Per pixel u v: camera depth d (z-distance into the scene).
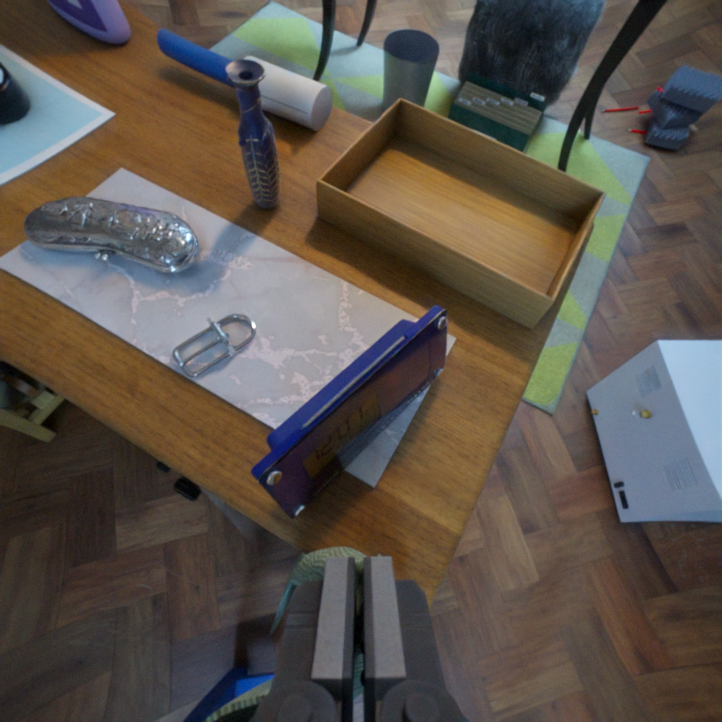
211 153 0.472
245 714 0.136
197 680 0.978
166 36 0.499
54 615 1.018
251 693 0.120
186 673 0.982
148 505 1.129
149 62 0.532
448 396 0.366
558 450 1.273
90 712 0.958
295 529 0.313
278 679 0.073
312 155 0.481
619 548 1.164
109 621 1.015
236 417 0.345
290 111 0.475
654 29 2.264
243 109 0.344
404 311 0.400
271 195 0.421
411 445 0.345
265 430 0.342
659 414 1.030
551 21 1.530
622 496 1.171
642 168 1.843
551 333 1.440
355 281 0.411
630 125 1.974
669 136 1.863
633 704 1.027
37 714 0.960
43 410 1.109
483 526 1.166
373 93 1.933
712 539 1.194
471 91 1.673
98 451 1.179
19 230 0.409
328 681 0.069
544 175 0.442
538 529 1.172
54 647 0.996
